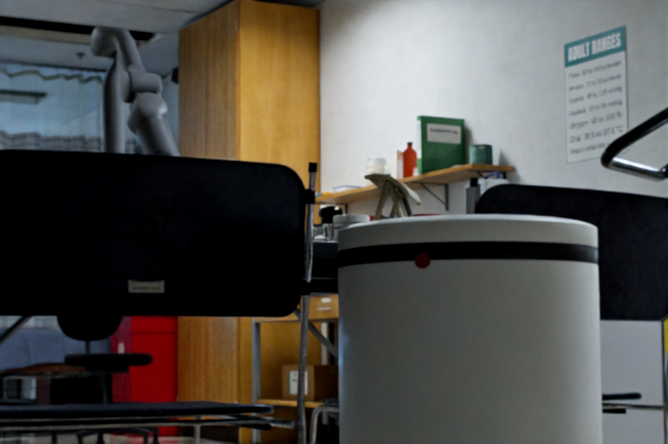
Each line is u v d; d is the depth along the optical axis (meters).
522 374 1.680
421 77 7.565
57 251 1.843
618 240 2.366
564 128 6.448
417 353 1.694
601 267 2.343
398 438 1.698
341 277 1.819
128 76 2.803
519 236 1.696
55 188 1.837
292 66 8.512
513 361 1.679
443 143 7.085
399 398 1.702
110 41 2.935
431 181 7.174
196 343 8.707
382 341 1.724
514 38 6.822
